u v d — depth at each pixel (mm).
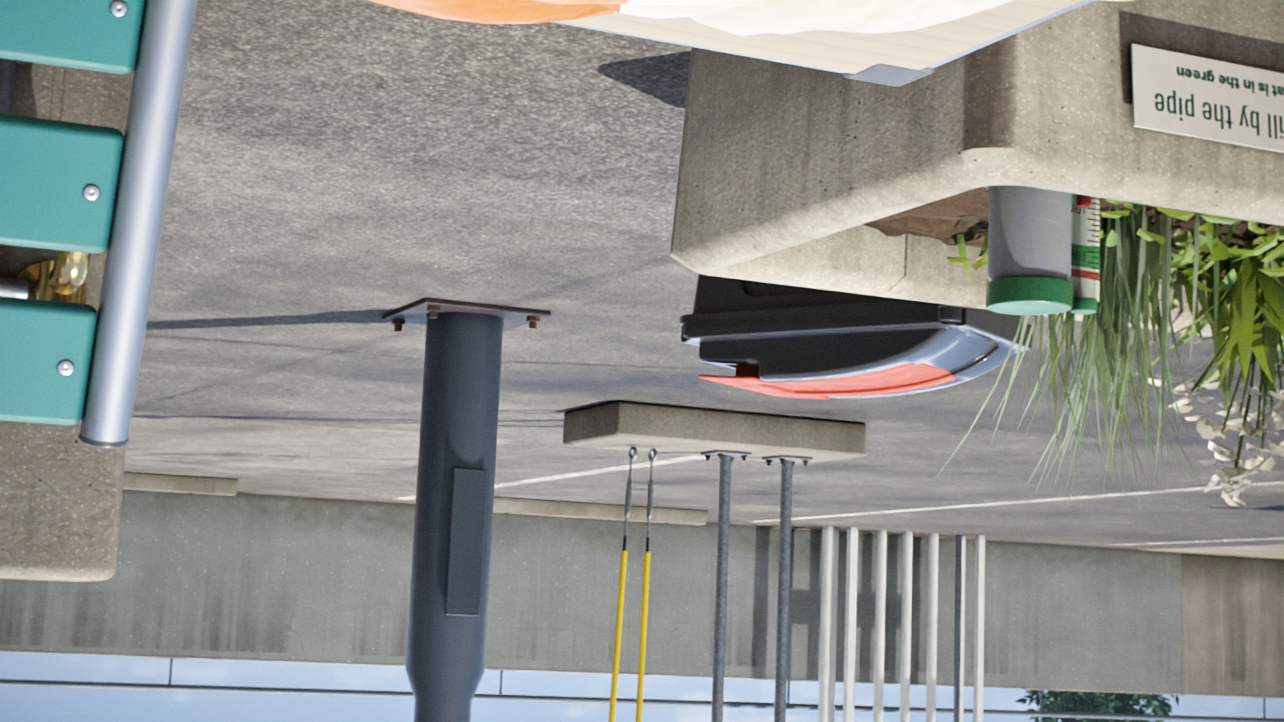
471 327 5067
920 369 2680
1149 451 8069
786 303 2679
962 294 1966
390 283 4768
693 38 586
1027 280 1574
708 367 6042
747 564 14134
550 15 527
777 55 600
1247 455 8090
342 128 3293
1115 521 12406
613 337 5503
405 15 2674
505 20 526
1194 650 15746
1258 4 1555
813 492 10902
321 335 5662
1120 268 1761
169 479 11266
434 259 4439
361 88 3044
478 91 3038
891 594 14613
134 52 857
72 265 1412
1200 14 1526
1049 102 1445
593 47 2789
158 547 12371
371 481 11253
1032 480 9638
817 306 2634
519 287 4760
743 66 1780
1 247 1501
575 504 12341
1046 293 1572
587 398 6943
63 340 885
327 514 12865
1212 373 5789
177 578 12395
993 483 9892
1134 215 1807
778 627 7360
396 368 6323
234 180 3717
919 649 14651
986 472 9291
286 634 12642
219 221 4102
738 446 7141
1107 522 12528
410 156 3471
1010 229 1587
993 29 567
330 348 5921
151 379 6841
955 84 1459
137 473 11195
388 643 12921
